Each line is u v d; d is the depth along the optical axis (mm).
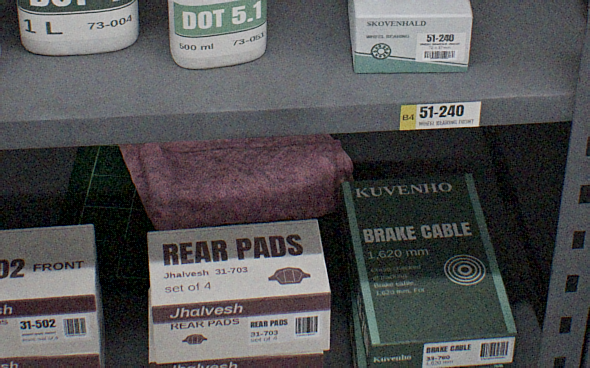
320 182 1634
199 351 1357
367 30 1194
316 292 1336
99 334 1378
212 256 1370
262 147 1672
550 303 1324
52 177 1669
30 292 1335
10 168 1680
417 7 1197
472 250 1474
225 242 1385
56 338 1358
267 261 1366
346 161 1664
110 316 1504
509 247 1593
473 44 1252
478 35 1262
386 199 1531
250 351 1365
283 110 1182
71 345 1365
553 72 1223
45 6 1199
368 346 1389
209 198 1592
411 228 1498
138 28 1244
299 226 1404
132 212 1623
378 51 1206
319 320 1354
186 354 1357
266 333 1354
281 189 1618
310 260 1368
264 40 1225
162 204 1587
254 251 1376
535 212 1637
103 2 1204
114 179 1665
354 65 1214
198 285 1341
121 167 1681
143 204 1620
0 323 1340
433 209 1520
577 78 1217
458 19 1191
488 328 1391
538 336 1492
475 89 1204
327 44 1249
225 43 1207
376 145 1723
